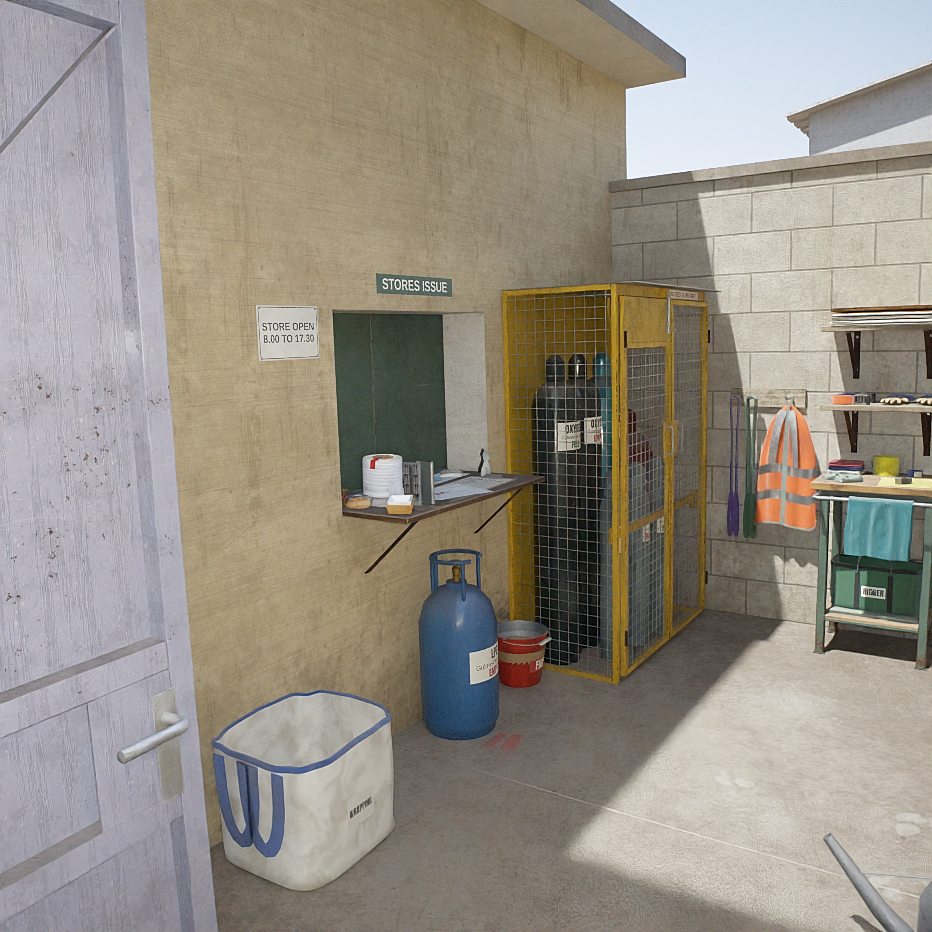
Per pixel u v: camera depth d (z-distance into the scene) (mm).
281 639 2886
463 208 3643
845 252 4210
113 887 1227
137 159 1166
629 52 4363
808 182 4262
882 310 3985
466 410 3946
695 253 4639
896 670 3887
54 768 1138
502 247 3921
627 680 3905
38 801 1119
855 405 4012
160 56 2359
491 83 3770
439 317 3962
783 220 4356
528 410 4180
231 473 2667
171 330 2450
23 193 1063
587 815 2797
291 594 2914
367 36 3072
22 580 1089
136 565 1243
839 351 4291
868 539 3835
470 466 3976
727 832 2664
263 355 2745
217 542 2635
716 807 2812
